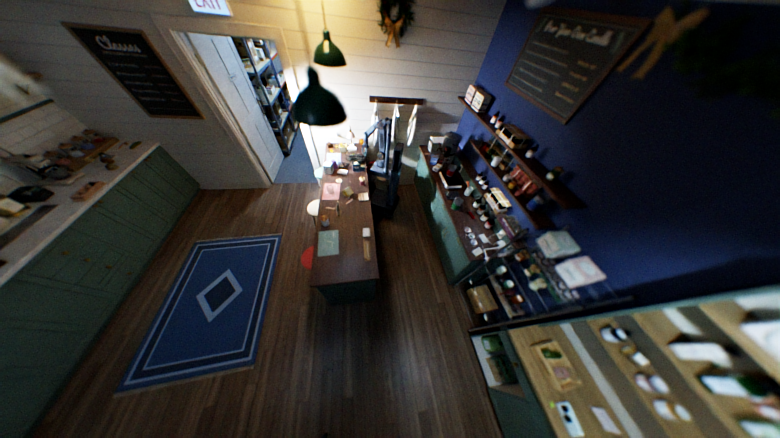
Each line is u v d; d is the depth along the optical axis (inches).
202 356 73.05
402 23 72.91
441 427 68.01
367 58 82.75
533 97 65.69
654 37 36.19
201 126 94.69
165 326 77.64
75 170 78.51
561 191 55.61
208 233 105.93
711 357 30.82
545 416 49.17
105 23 64.34
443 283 102.26
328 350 78.53
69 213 66.85
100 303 72.91
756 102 29.70
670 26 34.19
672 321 38.50
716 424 34.52
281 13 68.49
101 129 89.23
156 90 80.39
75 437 58.22
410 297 95.71
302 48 76.94
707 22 33.27
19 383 55.06
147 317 78.98
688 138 36.00
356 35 76.24
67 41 66.25
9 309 54.18
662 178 39.42
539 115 64.66
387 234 118.59
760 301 29.89
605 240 49.41
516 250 72.52
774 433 26.33
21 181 69.64
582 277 43.83
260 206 121.71
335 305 89.30
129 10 62.92
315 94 33.34
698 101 34.68
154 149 94.83
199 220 110.51
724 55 31.97
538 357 54.02
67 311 64.78
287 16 69.30
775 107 26.59
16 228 62.44
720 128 32.77
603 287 50.52
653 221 41.05
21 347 55.77
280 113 154.70
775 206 28.86
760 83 27.64
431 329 87.58
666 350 34.87
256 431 62.82
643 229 42.59
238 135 101.65
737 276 32.20
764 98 29.10
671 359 34.36
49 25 62.93
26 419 55.60
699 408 36.21
